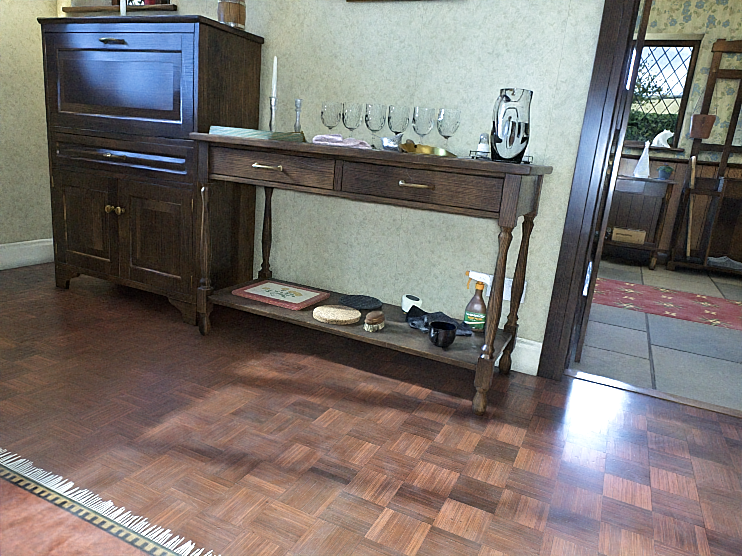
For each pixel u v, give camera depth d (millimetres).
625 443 1647
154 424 1509
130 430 1469
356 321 2001
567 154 1912
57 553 1027
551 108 1906
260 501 1234
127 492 1222
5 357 1832
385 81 2150
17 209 2855
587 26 1811
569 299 1991
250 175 1940
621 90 1921
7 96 2706
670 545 1216
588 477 1450
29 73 2781
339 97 2248
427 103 2093
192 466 1338
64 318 2233
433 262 2205
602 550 1180
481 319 2006
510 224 1568
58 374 1747
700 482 1476
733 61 4381
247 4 2353
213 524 1148
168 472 1306
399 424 1634
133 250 2367
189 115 2087
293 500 1248
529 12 1879
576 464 1507
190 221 2185
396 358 2141
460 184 1617
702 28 4428
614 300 3377
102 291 2629
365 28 2144
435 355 1760
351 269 2377
